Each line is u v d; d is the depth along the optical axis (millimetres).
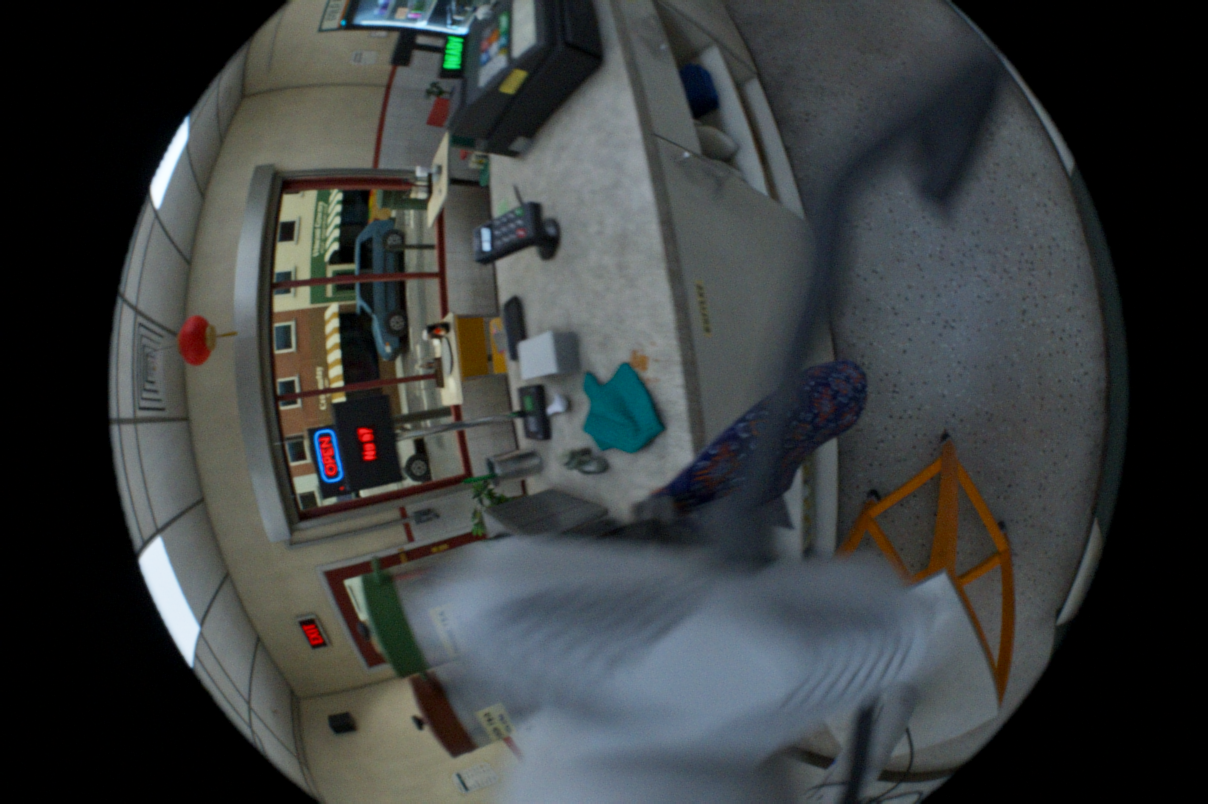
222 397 1596
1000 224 623
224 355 1612
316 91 1819
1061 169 300
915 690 328
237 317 1588
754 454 54
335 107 2004
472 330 1879
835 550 1141
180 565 762
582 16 505
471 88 614
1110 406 311
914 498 983
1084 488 414
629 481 678
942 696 283
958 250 769
